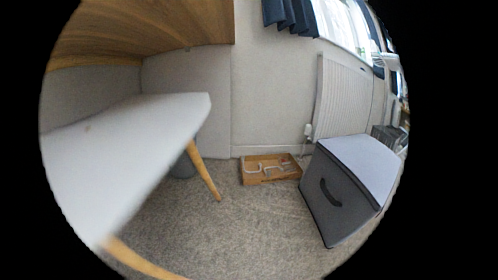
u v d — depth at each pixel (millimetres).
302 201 372
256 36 537
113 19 121
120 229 181
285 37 514
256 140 738
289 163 651
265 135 722
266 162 702
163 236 237
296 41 510
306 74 569
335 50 464
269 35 525
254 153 753
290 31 447
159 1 142
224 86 618
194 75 612
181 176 552
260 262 154
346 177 183
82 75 207
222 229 304
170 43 454
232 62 604
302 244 173
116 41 244
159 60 595
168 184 515
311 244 154
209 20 288
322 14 494
